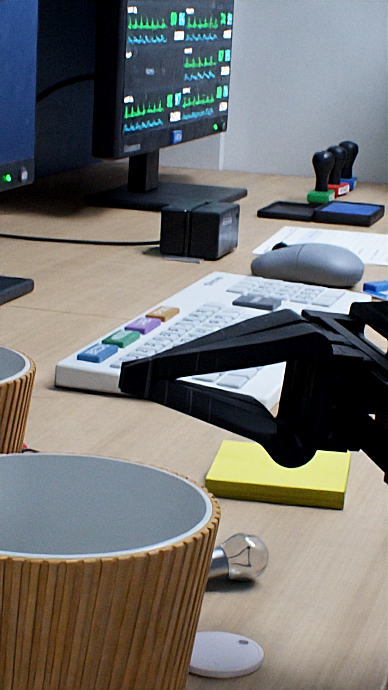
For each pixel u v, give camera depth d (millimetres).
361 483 858
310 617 667
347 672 614
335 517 799
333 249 1444
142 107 1808
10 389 609
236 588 696
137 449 900
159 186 2047
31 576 421
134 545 512
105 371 1014
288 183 2257
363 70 2302
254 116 2366
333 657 627
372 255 1630
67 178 2181
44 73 2146
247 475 829
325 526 784
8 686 435
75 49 2252
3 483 512
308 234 1754
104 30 1717
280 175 2355
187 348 578
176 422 961
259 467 844
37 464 516
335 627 658
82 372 1018
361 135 2323
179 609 450
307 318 652
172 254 1563
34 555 423
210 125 2109
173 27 1890
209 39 2053
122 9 1707
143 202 1890
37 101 1954
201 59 2026
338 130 2332
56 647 430
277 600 684
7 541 515
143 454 891
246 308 1249
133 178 1971
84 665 434
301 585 703
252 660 612
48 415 962
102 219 1804
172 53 1899
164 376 574
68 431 930
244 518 790
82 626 429
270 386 1014
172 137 1936
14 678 435
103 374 1014
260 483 816
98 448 898
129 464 511
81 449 895
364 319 645
